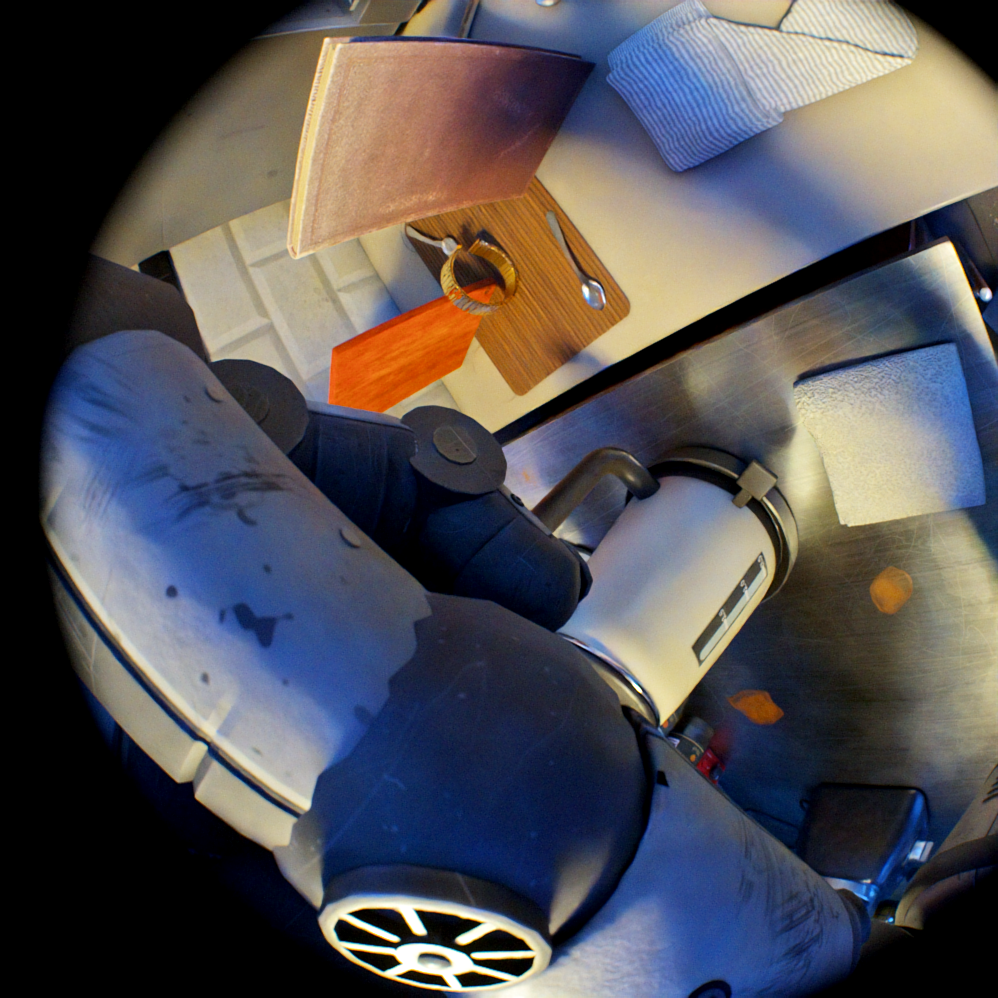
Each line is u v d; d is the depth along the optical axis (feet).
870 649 1.467
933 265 0.809
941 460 0.998
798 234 1.034
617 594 1.147
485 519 0.306
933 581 1.194
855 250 1.613
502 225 1.515
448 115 0.861
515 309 1.697
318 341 1.856
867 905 1.445
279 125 1.140
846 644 1.524
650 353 2.223
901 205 0.837
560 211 1.365
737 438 1.377
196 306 1.480
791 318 1.093
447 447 0.317
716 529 1.277
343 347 1.263
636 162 1.154
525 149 1.183
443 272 1.441
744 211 1.079
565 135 1.208
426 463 0.298
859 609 1.416
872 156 0.810
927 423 0.950
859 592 1.384
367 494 0.272
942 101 0.621
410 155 0.891
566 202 1.348
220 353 1.552
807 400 1.108
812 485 1.305
